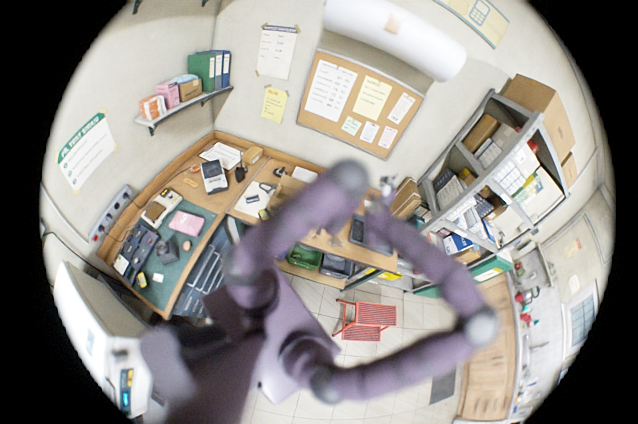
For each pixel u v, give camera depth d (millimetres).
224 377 71
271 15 490
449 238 1179
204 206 772
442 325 1605
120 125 333
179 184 783
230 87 795
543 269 1004
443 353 181
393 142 926
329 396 228
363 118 860
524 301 997
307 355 346
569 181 317
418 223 1034
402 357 220
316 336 460
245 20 500
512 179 539
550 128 265
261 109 927
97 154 254
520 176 514
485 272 1052
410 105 740
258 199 899
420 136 864
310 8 460
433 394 992
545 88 196
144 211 574
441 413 795
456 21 337
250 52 654
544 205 821
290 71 733
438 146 874
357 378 234
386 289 1732
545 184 699
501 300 1244
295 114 926
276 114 940
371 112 823
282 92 830
